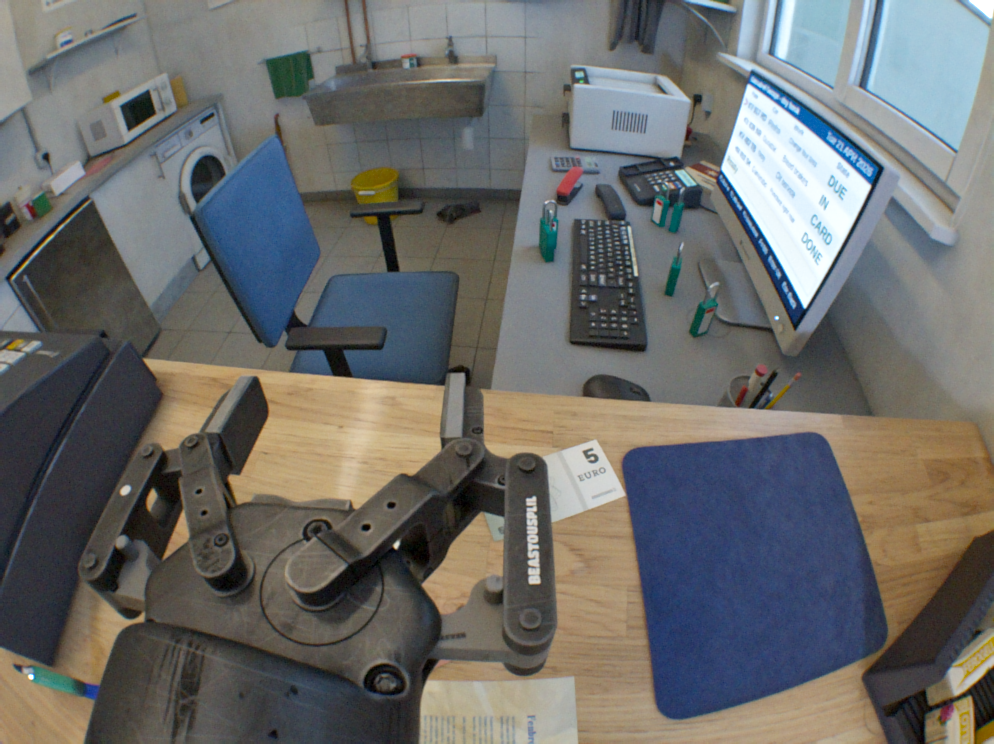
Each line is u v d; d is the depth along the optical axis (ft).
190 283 7.375
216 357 6.045
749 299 2.845
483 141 7.789
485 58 6.507
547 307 2.850
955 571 0.864
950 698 0.567
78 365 1.070
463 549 1.153
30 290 3.581
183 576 0.305
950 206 1.562
